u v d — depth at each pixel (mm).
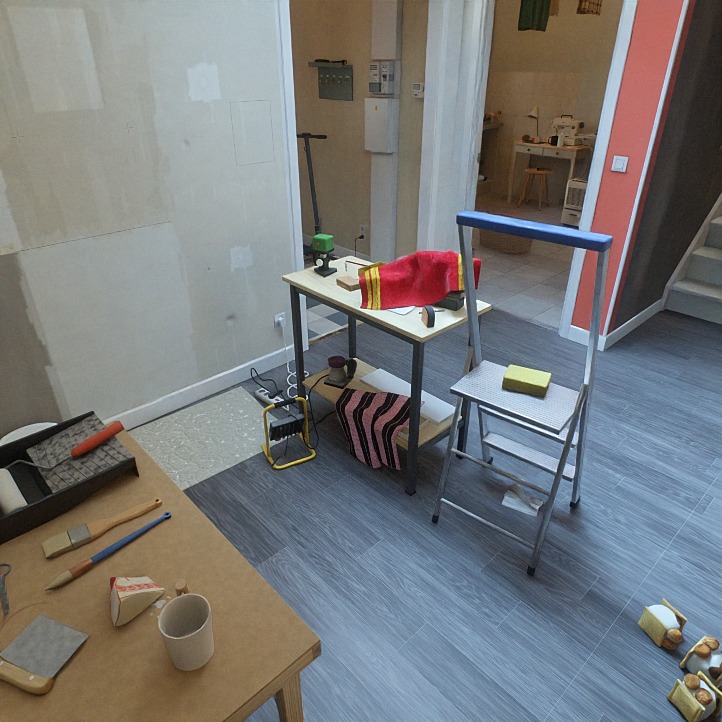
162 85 2332
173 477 2483
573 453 2635
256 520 2256
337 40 4298
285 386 3164
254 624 1017
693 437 2745
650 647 1774
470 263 1748
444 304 2173
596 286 1485
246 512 2295
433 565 2058
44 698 900
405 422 2445
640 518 2266
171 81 2351
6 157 2043
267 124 2741
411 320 2084
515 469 2533
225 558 1150
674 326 3864
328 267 2529
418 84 3854
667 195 3365
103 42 2126
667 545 2142
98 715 877
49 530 1218
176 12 2267
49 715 877
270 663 952
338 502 2346
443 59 3469
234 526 2227
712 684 1583
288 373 3293
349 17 4133
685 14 2641
